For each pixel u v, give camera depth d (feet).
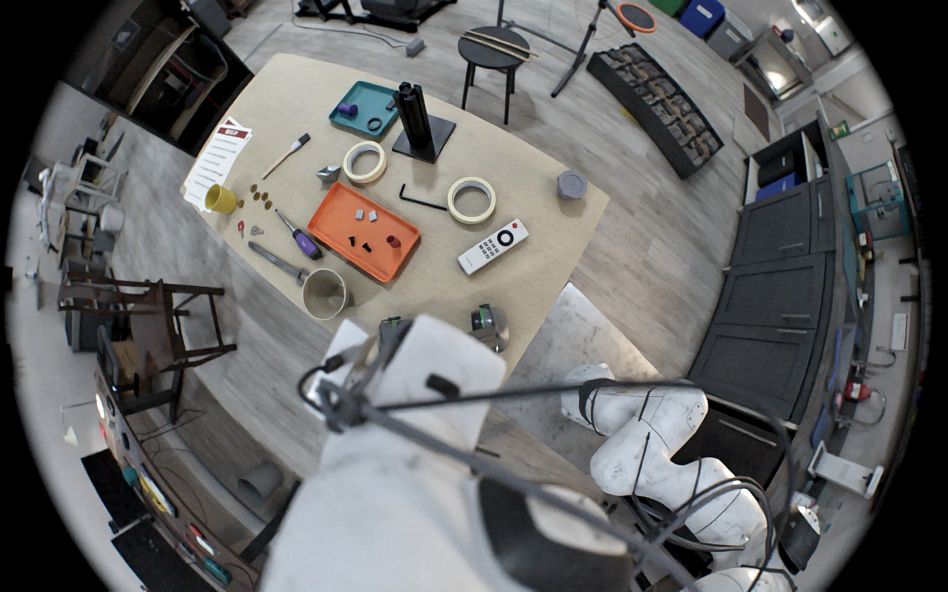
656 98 3.991
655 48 4.544
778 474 1.333
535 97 4.432
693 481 0.869
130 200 4.385
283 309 4.282
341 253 1.805
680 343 4.276
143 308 2.630
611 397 1.683
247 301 4.285
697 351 4.270
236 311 4.277
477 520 0.290
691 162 3.877
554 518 0.298
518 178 1.899
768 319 2.667
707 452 2.661
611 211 4.355
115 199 4.144
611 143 4.404
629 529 4.125
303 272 1.847
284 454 4.181
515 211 1.890
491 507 0.307
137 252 4.320
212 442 4.164
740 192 4.400
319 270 1.645
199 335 4.254
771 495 1.250
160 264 4.307
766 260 3.064
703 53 4.588
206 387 4.214
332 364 0.585
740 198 4.394
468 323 1.863
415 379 0.497
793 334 2.077
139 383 3.711
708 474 0.843
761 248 3.283
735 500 0.657
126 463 1.703
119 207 4.382
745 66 4.472
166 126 3.241
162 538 1.295
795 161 2.912
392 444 0.372
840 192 1.383
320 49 4.497
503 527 0.270
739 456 2.096
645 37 4.558
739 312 3.401
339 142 1.910
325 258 1.876
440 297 1.869
